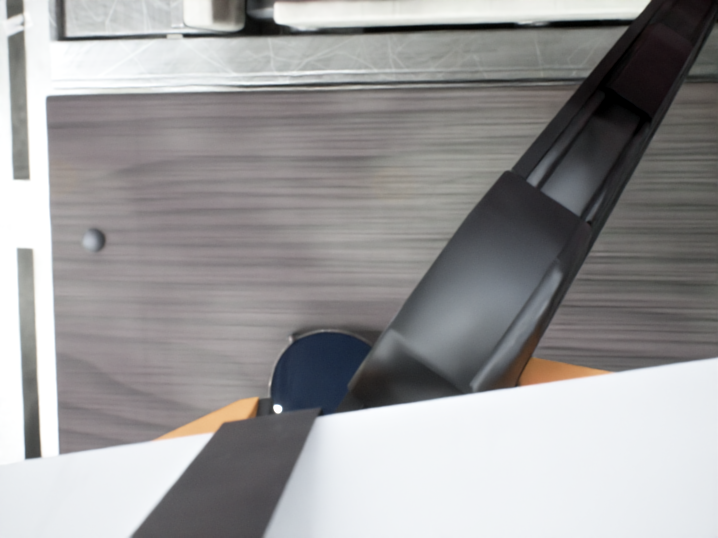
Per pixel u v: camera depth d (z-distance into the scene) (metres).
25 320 1.316
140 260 0.577
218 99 0.562
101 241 0.580
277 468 0.110
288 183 0.559
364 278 0.556
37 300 1.296
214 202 0.567
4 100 1.283
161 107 0.568
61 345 0.589
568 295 0.539
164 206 0.572
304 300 0.563
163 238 0.574
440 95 0.542
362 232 0.555
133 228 0.577
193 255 0.572
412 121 0.545
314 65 0.555
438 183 0.546
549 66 0.534
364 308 0.558
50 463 0.137
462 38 0.541
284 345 0.567
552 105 0.533
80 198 0.581
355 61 0.551
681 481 0.110
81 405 0.590
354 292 0.558
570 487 0.112
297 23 0.513
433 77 0.545
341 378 0.551
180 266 0.574
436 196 0.546
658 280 0.530
